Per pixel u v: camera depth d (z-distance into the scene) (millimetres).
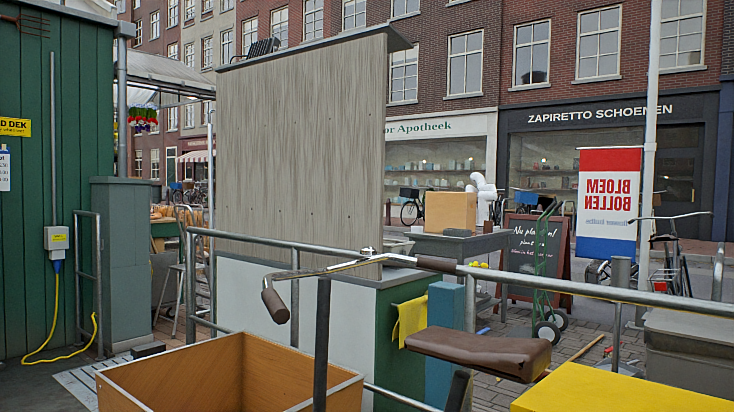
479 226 4012
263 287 907
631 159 4059
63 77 3208
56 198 3215
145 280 3329
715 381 1696
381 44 1572
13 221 3024
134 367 1530
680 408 1381
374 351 1635
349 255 1561
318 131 1782
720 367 1683
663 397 1467
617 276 2660
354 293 1687
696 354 1730
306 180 1835
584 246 4336
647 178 3954
